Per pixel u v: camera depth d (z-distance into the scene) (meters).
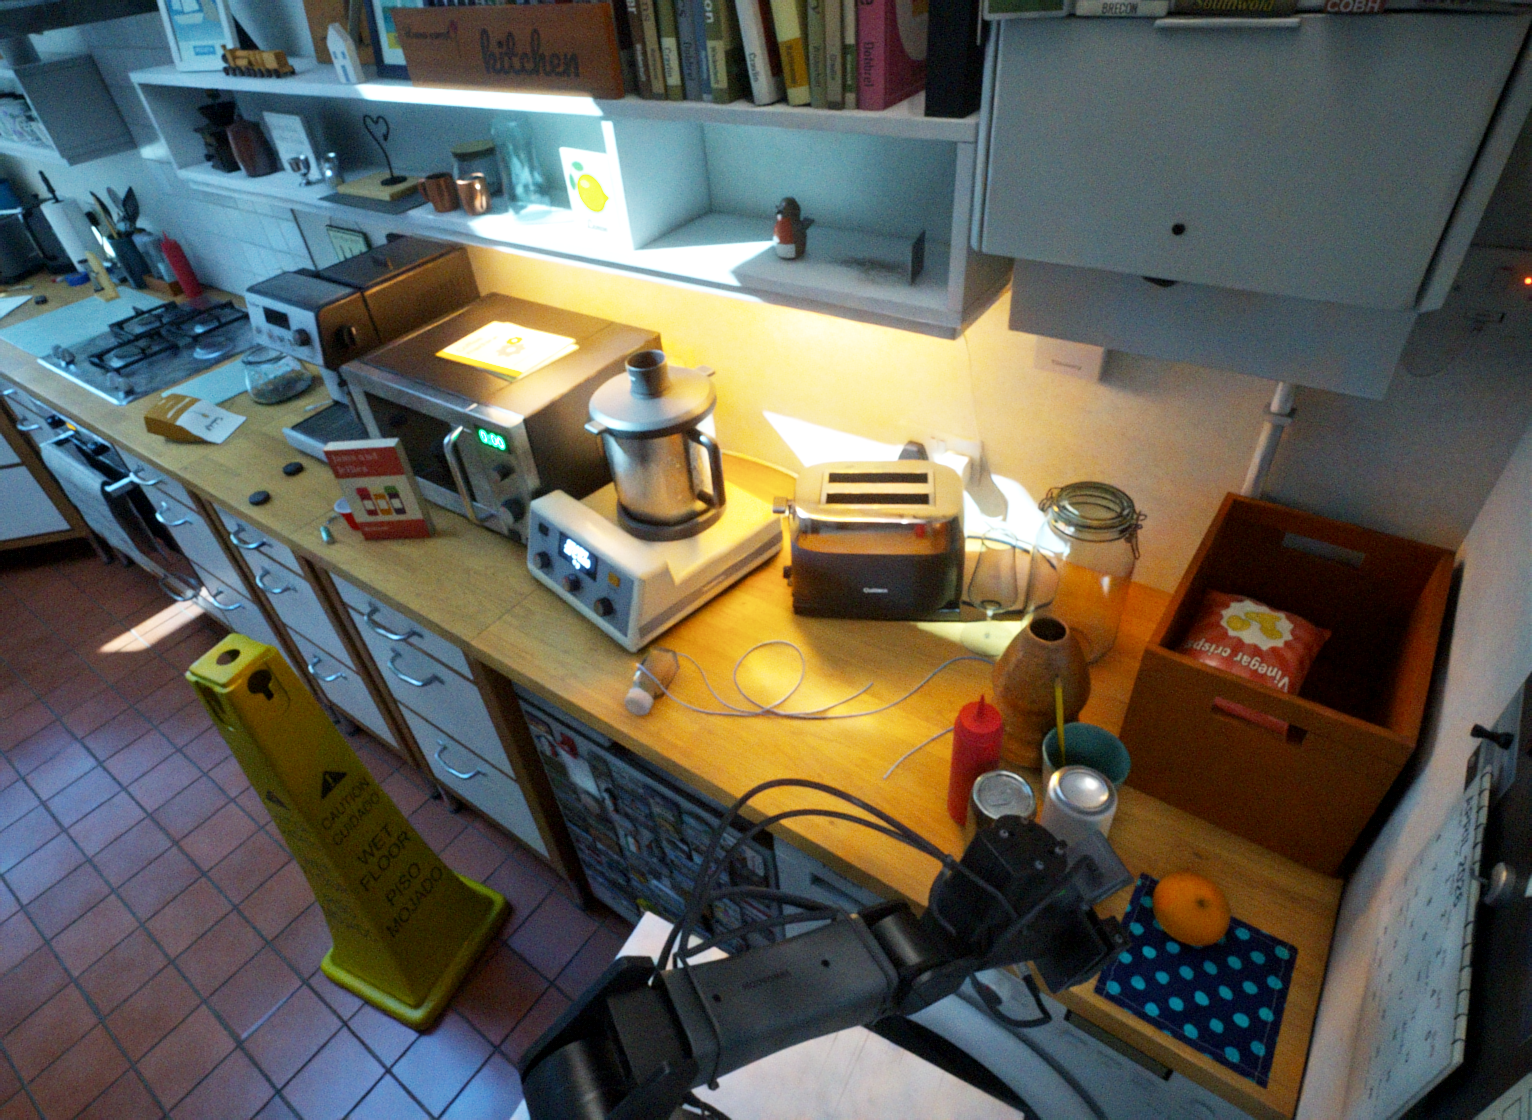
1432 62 0.581
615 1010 0.535
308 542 1.605
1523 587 0.703
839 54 0.929
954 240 0.954
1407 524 1.029
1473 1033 0.437
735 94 1.052
